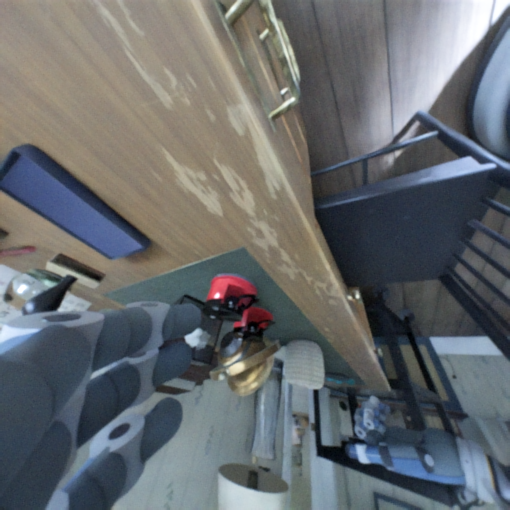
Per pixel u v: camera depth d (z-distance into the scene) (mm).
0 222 202
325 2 484
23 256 261
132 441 96
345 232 501
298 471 3692
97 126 107
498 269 386
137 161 120
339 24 508
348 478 1680
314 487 1469
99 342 73
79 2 71
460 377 1710
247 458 799
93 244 189
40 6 74
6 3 75
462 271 1157
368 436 466
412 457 399
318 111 660
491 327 449
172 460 556
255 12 304
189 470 589
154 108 95
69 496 72
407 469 396
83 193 140
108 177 133
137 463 97
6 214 189
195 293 264
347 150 740
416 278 602
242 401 861
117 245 184
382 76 570
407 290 1398
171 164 118
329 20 505
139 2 69
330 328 290
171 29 73
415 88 579
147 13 71
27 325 59
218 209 140
